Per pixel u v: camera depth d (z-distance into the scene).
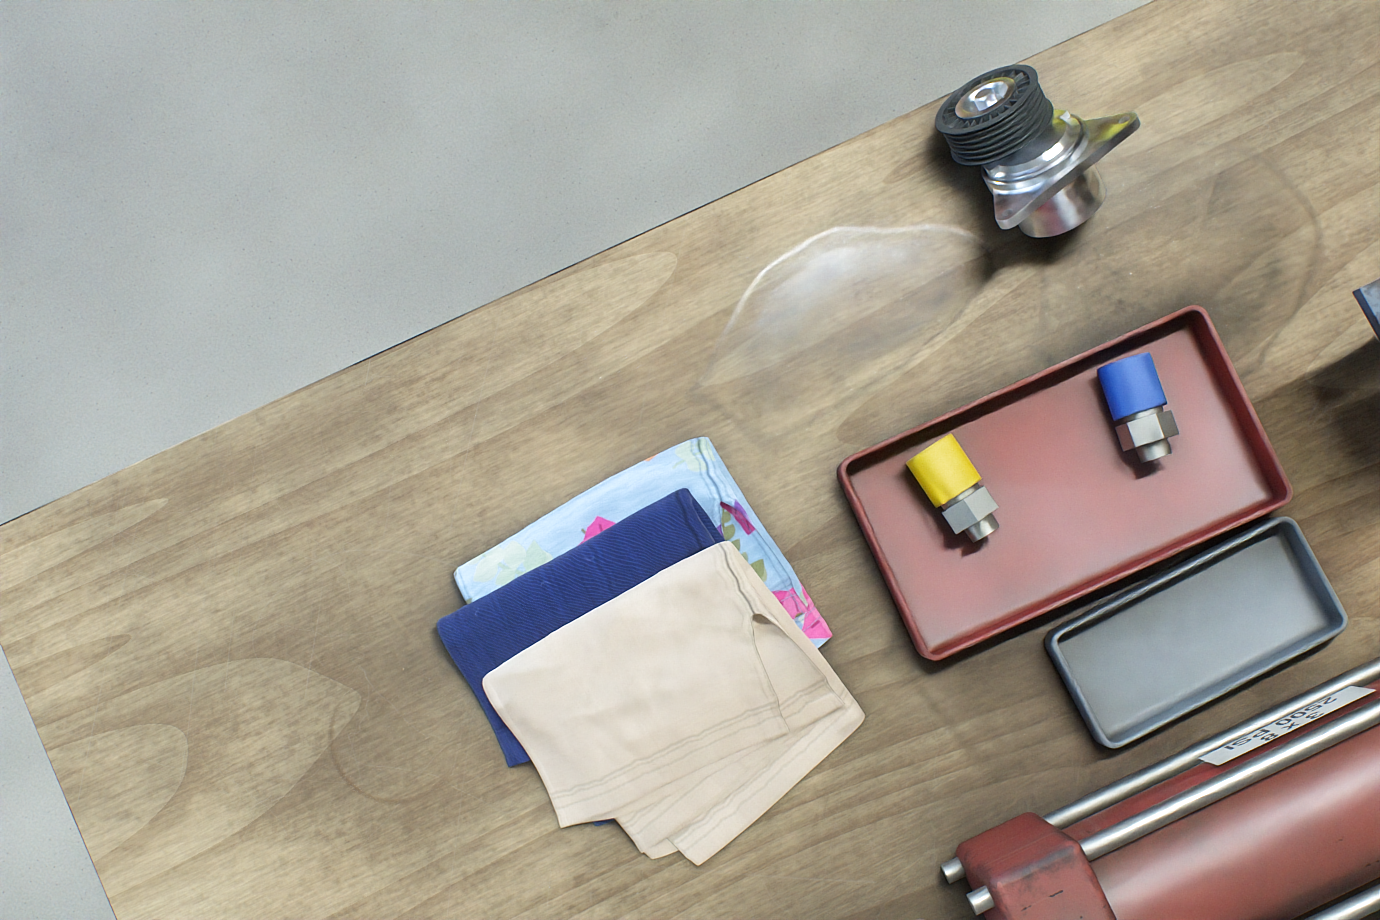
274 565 0.817
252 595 0.816
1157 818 0.713
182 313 1.742
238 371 1.736
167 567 0.817
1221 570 0.814
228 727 0.809
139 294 1.744
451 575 0.817
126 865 0.803
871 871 0.802
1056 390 0.823
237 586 0.816
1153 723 0.790
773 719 0.795
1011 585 0.813
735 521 0.803
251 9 1.775
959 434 0.821
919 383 0.826
